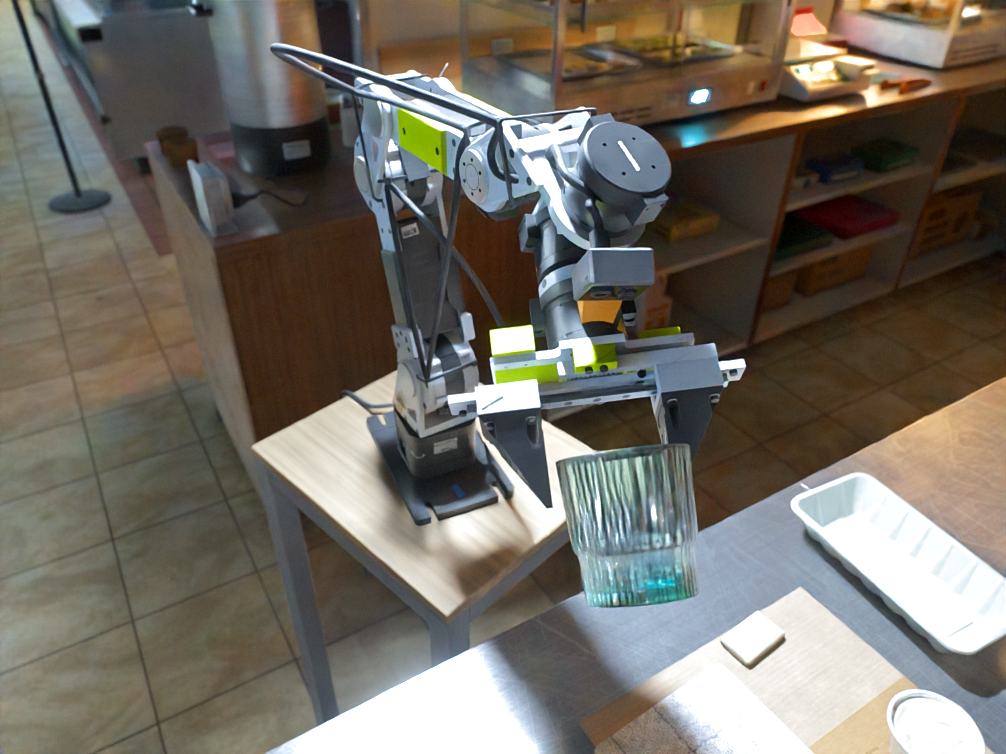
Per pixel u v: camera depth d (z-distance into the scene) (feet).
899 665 2.448
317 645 4.006
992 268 11.259
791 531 2.920
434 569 2.707
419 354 2.646
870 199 9.999
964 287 10.765
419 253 2.646
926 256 10.839
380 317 5.930
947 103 8.803
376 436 3.256
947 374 8.988
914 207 9.512
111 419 8.134
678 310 9.515
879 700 2.329
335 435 3.310
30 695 5.516
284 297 5.409
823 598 2.662
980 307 10.303
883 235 9.371
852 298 9.812
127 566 6.499
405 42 11.382
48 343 9.337
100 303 10.148
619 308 1.763
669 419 1.638
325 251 5.394
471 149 1.905
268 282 5.286
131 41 12.783
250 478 7.407
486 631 6.002
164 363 9.008
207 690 5.562
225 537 6.780
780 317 9.400
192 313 7.191
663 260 7.719
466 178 1.958
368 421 3.339
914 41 9.041
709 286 9.190
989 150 10.579
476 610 2.697
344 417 3.413
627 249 1.534
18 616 6.072
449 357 2.770
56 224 12.193
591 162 1.567
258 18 5.135
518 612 6.153
